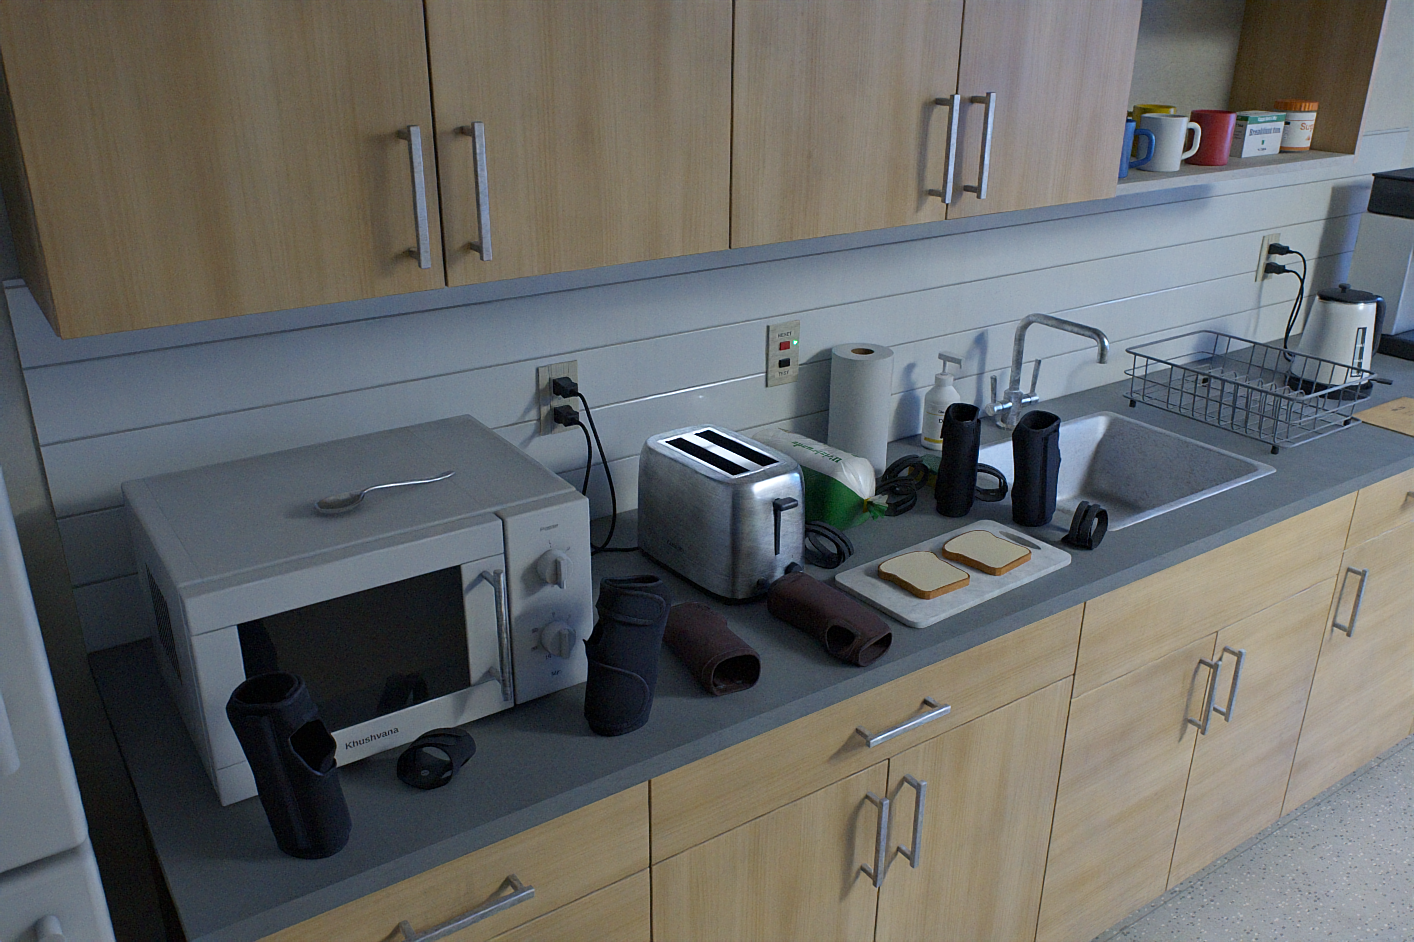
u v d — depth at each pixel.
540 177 1.365
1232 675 2.189
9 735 0.842
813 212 1.612
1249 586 2.113
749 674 1.517
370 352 1.655
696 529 1.699
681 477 1.704
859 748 1.616
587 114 1.373
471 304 1.719
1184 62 2.455
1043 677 1.823
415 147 1.233
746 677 1.516
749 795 1.517
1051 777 1.934
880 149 1.643
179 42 1.110
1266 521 2.028
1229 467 2.268
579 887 1.395
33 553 1.493
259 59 1.154
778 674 1.533
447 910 1.290
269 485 1.420
